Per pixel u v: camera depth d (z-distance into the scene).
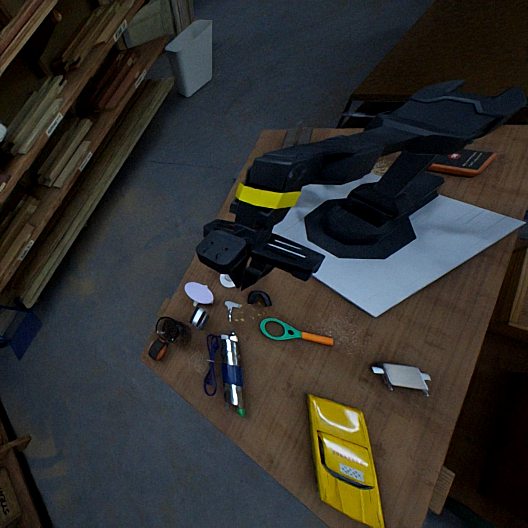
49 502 1.357
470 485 0.619
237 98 1.964
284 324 0.604
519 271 0.672
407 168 0.405
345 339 0.540
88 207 1.787
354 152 0.225
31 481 1.470
